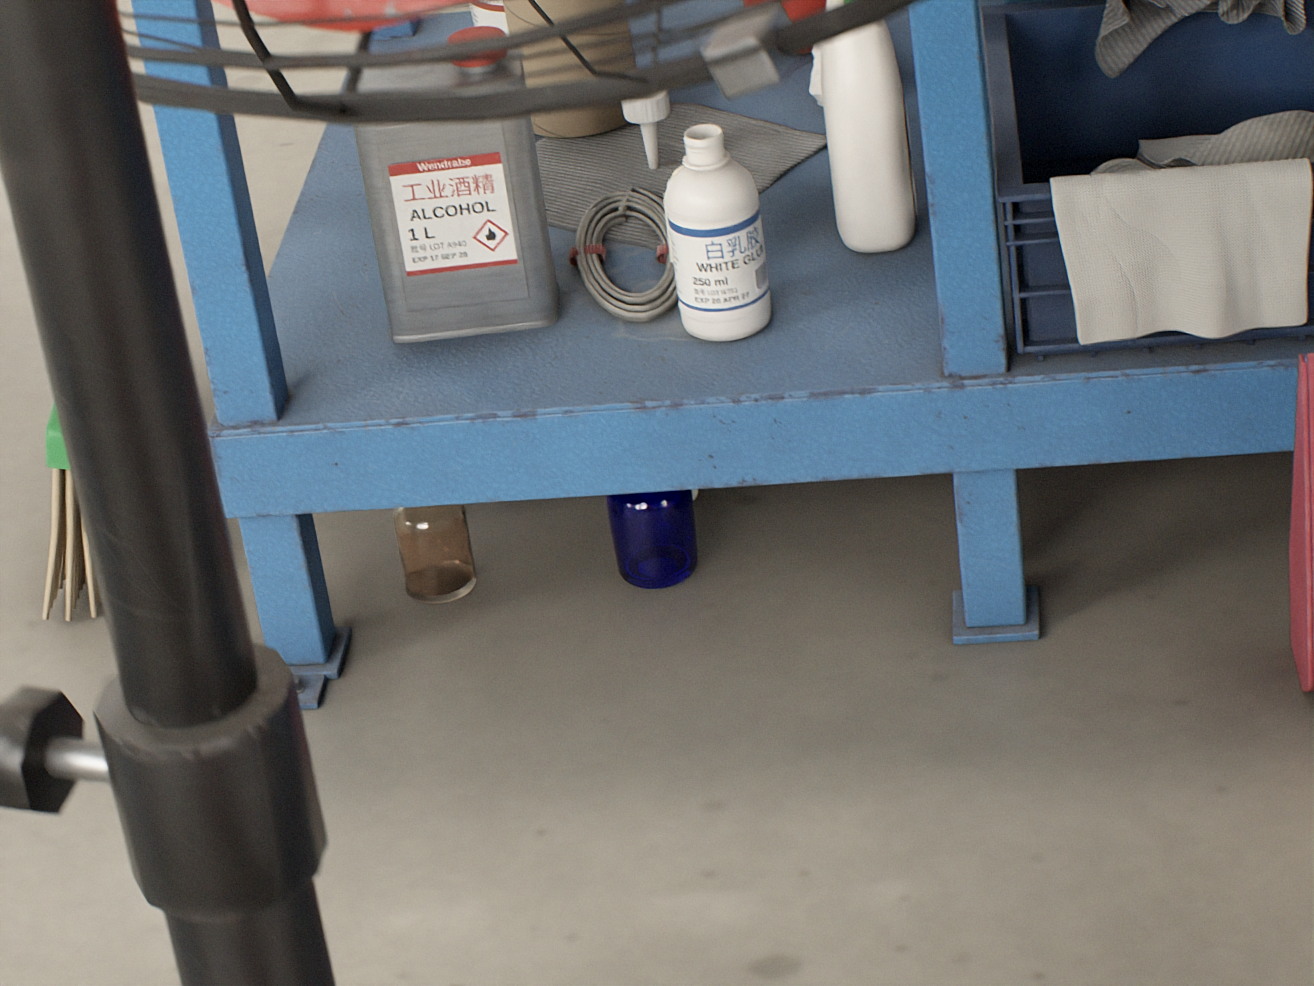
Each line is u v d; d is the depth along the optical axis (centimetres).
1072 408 199.8
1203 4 211.0
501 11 249.3
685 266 207.9
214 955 79.6
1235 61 216.6
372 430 209.4
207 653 75.8
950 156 193.5
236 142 204.9
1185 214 191.8
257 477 212.7
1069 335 199.1
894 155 213.0
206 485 74.6
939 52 190.3
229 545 76.1
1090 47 217.9
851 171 213.8
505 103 79.9
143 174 71.0
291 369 217.1
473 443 208.6
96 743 80.6
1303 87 216.6
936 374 201.5
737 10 77.6
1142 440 200.0
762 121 237.5
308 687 218.2
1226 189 190.8
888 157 212.9
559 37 74.6
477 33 209.9
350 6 79.2
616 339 212.7
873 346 205.9
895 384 201.3
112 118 69.8
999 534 205.8
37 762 80.6
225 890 77.9
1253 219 191.1
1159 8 214.4
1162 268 193.7
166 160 203.0
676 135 238.2
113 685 78.8
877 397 201.8
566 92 79.0
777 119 237.8
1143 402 198.7
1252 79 217.0
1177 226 192.2
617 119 240.0
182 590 74.9
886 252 216.7
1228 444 199.0
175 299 72.6
